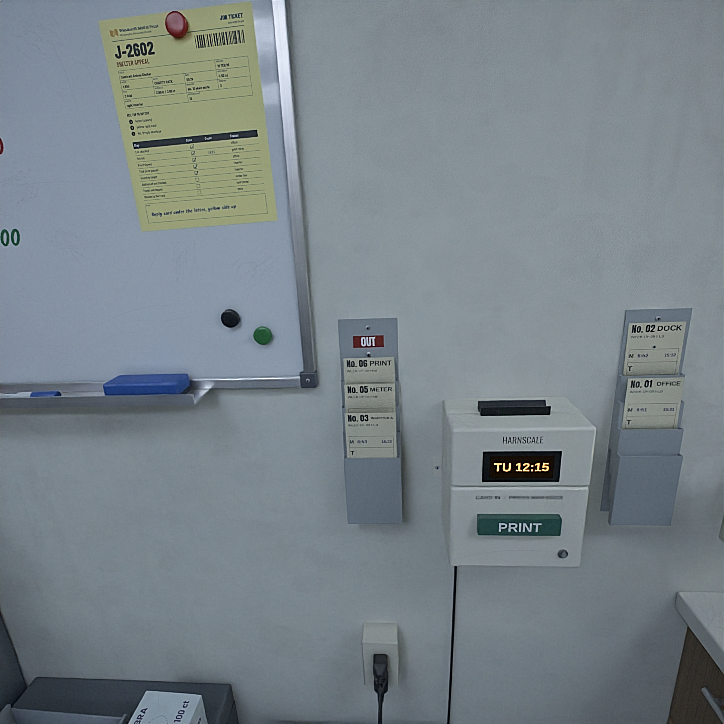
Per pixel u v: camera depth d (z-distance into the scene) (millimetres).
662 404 710
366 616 908
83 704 958
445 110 630
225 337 743
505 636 897
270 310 723
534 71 609
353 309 724
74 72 641
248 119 642
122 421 817
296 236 681
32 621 981
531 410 673
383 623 908
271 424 796
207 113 644
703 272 668
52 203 699
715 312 684
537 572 846
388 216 678
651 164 631
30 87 651
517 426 642
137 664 996
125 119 654
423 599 885
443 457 766
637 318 693
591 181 643
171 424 811
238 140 651
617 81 605
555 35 595
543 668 914
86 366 777
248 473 829
